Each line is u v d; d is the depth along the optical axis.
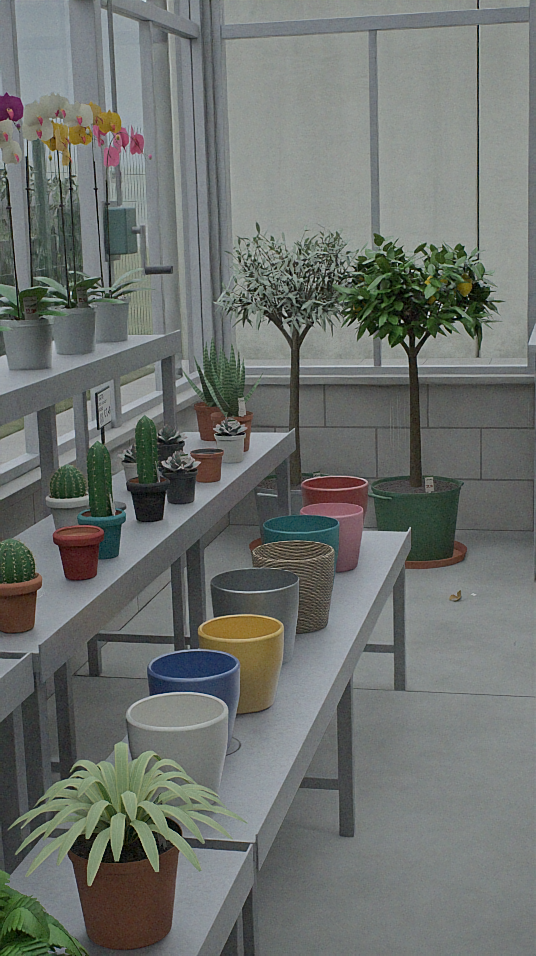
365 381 5.343
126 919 1.640
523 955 2.393
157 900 1.649
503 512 5.347
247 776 2.138
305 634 2.819
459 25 5.092
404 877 2.678
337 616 2.932
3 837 1.921
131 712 2.052
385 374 5.383
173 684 2.171
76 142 3.245
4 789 1.905
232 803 2.045
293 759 2.167
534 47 5.016
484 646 4.013
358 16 5.138
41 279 3.279
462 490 5.365
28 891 1.803
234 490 3.015
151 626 4.303
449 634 4.132
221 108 5.305
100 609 2.176
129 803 1.597
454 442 5.335
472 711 3.517
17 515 3.483
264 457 3.299
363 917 2.535
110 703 3.655
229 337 5.477
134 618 4.391
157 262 4.816
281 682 2.546
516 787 3.063
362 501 3.471
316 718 2.343
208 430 3.558
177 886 1.804
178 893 1.785
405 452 5.384
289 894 2.627
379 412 5.375
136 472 2.959
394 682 3.685
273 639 2.374
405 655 3.675
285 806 2.101
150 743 1.980
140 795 1.672
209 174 5.336
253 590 2.742
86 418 3.744
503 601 4.444
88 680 3.836
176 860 1.671
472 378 5.251
